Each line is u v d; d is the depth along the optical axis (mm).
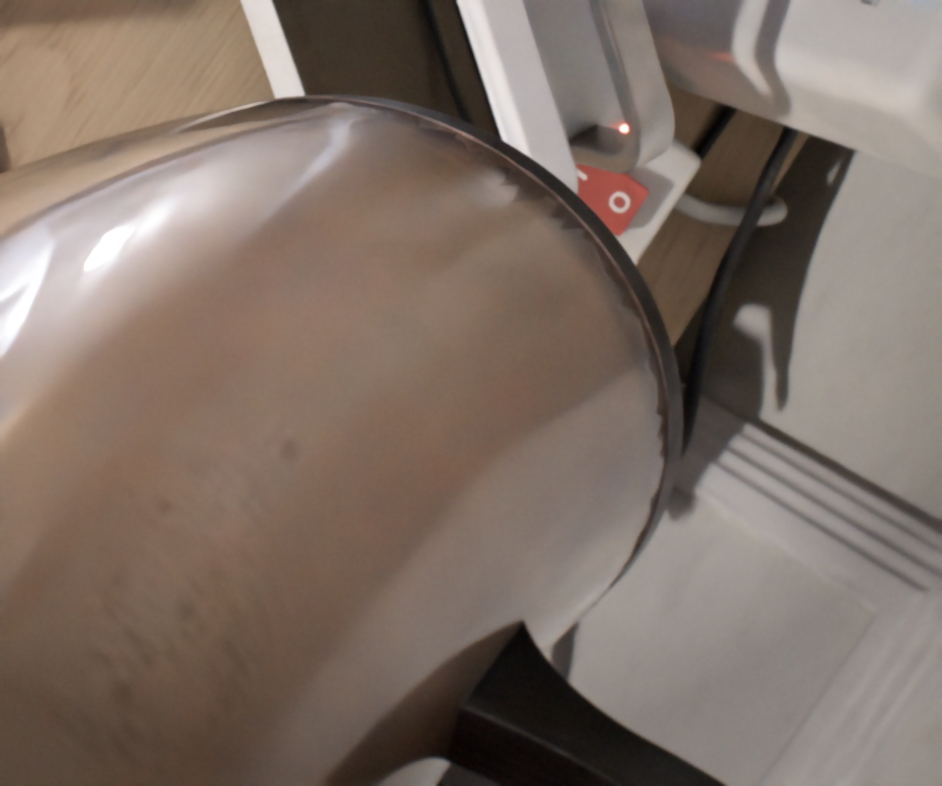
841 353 637
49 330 144
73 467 130
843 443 612
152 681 119
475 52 472
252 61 585
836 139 539
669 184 597
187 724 119
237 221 171
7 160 562
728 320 691
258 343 156
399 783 149
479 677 169
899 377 609
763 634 582
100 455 133
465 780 645
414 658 152
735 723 569
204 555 132
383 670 146
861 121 506
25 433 131
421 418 165
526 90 475
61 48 563
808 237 683
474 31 470
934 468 575
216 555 133
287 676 132
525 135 476
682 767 161
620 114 522
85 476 130
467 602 164
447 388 171
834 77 500
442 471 165
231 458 142
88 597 120
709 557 621
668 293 651
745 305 689
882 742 521
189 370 147
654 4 583
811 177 700
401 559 154
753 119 653
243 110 203
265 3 565
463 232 189
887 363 617
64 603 118
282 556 139
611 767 159
